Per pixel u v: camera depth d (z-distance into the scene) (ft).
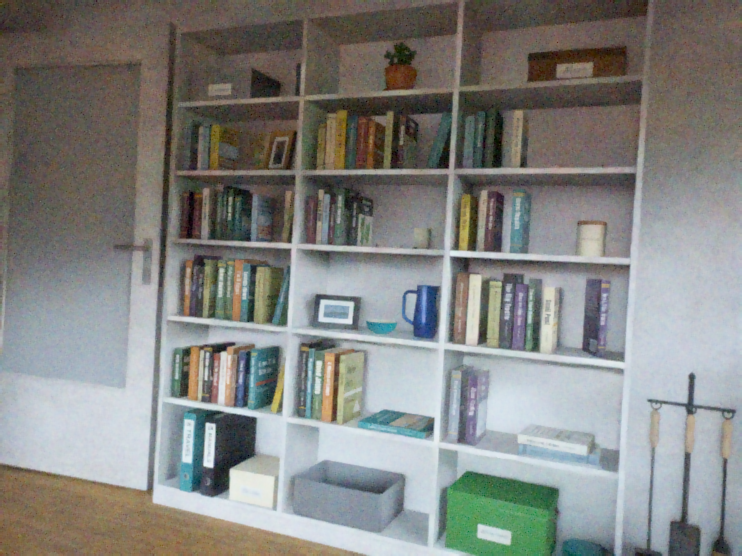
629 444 7.241
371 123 7.511
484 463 7.783
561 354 6.679
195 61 8.782
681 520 6.658
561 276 7.454
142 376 8.925
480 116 6.966
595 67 6.548
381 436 7.326
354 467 8.361
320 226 7.763
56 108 9.505
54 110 9.516
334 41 8.424
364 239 7.748
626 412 6.309
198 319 8.340
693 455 6.993
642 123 6.280
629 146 7.186
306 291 8.087
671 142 7.106
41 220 9.585
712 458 6.924
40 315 9.580
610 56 6.486
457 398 7.062
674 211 7.086
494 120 6.943
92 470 9.185
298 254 7.842
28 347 9.648
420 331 7.497
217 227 8.329
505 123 7.726
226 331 9.266
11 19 10.227
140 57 8.965
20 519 7.873
